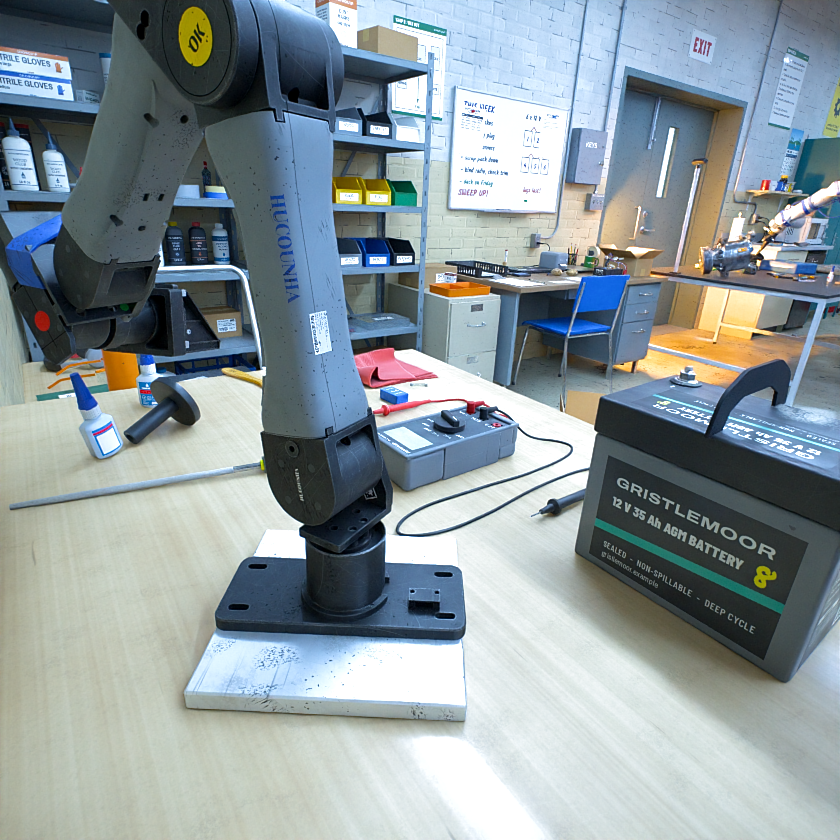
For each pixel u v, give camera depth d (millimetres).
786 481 357
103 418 646
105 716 340
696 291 5652
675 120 4879
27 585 447
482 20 3142
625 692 375
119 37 324
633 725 352
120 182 374
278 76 288
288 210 311
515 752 331
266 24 278
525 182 3720
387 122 2586
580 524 509
